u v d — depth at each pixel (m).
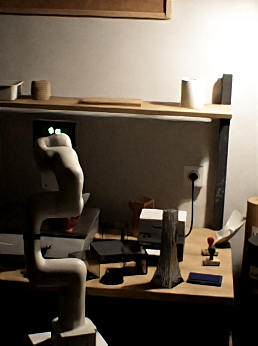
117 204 2.964
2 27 2.835
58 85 2.868
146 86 2.830
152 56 2.798
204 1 2.724
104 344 2.170
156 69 2.809
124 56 2.810
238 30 2.737
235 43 2.750
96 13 2.758
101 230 2.857
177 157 2.887
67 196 2.061
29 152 2.951
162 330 3.084
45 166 2.147
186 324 3.064
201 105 2.653
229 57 2.766
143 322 3.084
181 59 2.789
